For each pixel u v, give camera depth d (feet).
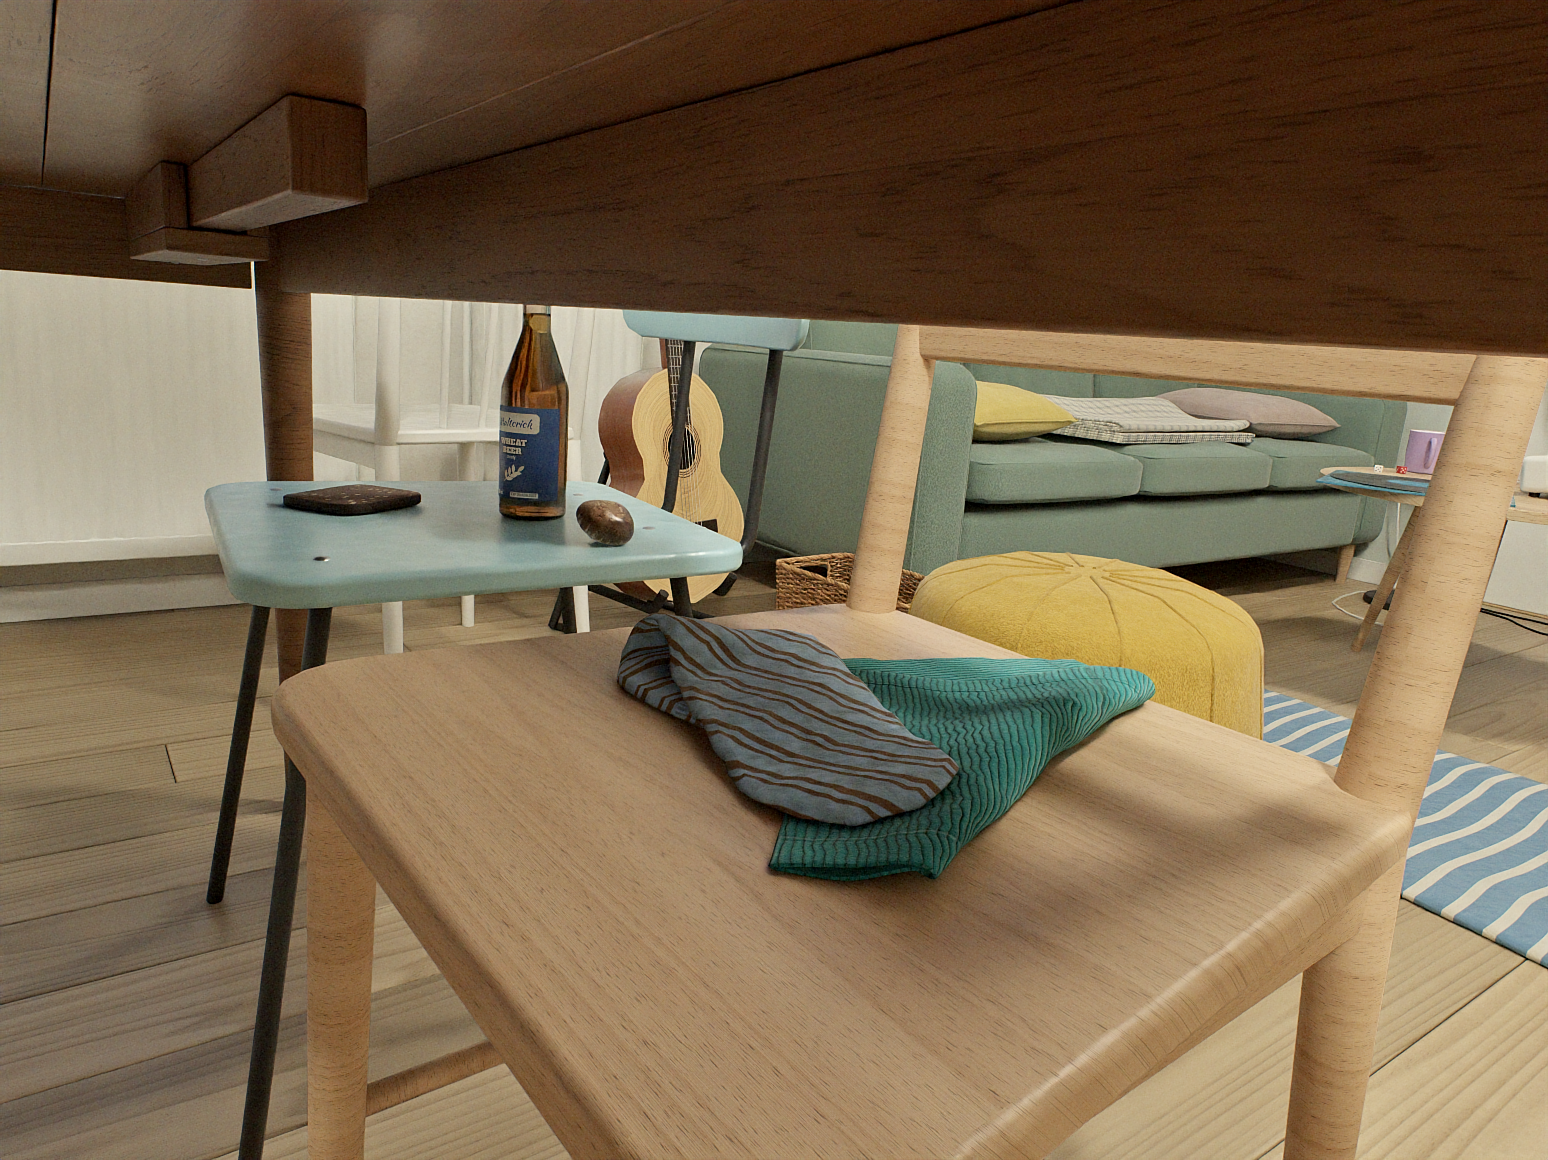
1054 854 1.230
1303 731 5.976
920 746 1.403
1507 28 0.593
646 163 1.427
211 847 3.890
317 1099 1.755
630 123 1.456
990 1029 0.905
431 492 3.339
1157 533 8.091
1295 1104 1.630
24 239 3.272
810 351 7.356
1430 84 0.628
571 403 5.634
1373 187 0.659
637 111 1.411
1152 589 4.210
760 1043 0.865
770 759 1.377
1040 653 3.845
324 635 2.385
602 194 1.543
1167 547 8.215
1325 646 7.966
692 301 1.354
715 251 1.300
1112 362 1.832
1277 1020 3.330
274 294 3.672
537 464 2.932
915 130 0.993
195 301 6.149
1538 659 8.053
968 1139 0.778
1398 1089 3.049
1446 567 1.397
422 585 2.338
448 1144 2.588
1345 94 0.668
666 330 3.598
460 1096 2.750
